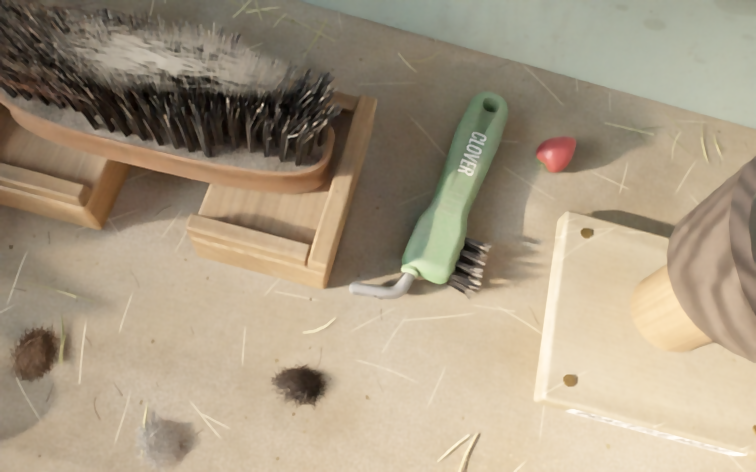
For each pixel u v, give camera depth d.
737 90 0.444
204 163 0.340
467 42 0.463
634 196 0.440
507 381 0.376
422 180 0.422
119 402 0.342
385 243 0.400
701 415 0.366
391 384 0.366
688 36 0.411
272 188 0.360
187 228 0.340
